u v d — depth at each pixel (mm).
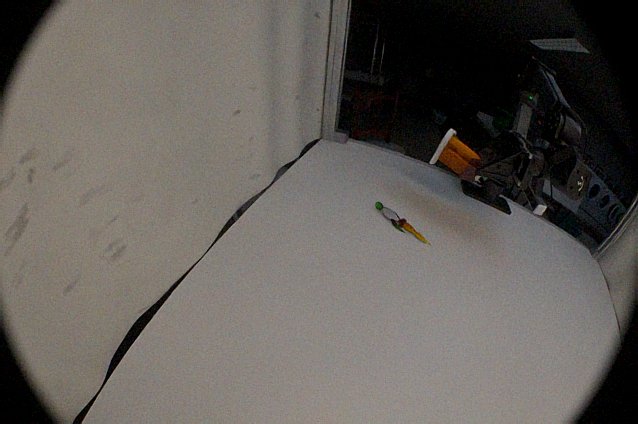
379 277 299
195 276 274
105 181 130
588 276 249
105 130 113
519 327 211
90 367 106
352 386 186
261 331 230
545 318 208
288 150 492
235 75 245
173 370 170
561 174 166
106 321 151
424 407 156
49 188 75
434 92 5877
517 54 2153
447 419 137
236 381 179
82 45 54
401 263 319
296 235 350
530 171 215
